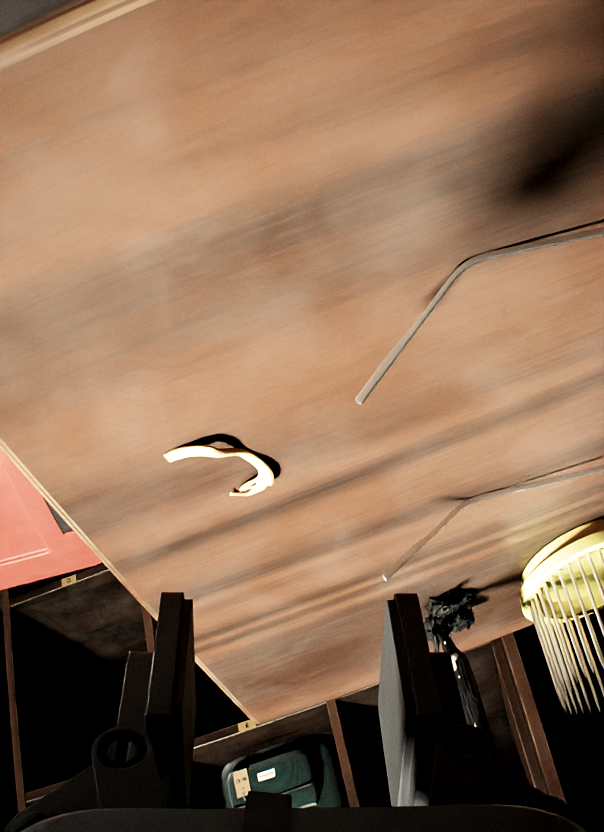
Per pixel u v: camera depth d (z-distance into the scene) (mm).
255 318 299
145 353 298
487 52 245
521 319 334
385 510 408
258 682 510
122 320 284
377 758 2083
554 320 340
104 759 177
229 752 1820
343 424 354
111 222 255
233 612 442
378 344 324
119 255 265
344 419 351
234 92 235
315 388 333
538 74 255
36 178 238
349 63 238
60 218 249
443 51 242
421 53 241
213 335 300
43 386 296
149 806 166
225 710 2215
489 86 254
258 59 230
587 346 357
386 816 149
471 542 451
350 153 260
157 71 224
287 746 1843
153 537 377
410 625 211
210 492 364
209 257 275
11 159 231
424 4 230
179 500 363
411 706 191
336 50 234
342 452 367
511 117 264
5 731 2203
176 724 185
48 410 305
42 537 1112
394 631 211
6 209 242
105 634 2180
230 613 442
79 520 355
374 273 298
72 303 273
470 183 280
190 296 285
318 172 262
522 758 1819
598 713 2042
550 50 250
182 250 270
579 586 507
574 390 377
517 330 339
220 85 232
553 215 299
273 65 232
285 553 413
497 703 2014
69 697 2148
